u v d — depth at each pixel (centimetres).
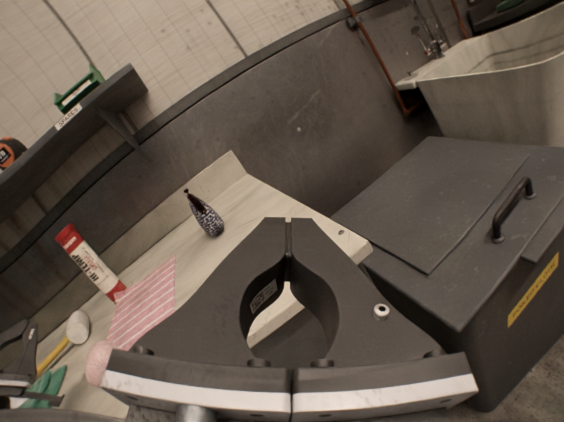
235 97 87.9
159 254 77.0
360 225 75.9
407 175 81.9
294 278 10.5
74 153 75.4
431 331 57.6
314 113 97.4
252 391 5.3
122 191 83.4
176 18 75.4
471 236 51.5
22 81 64.7
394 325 7.6
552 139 60.0
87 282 83.5
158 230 88.2
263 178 97.1
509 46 93.1
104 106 58.9
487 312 44.7
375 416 5.8
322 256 9.9
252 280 9.0
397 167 90.6
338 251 10.1
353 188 109.1
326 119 99.2
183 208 89.2
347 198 109.2
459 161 71.7
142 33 73.3
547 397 65.9
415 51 104.3
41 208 74.8
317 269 9.4
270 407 5.1
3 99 64.2
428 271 51.0
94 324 62.6
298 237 10.7
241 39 83.7
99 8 66.7
